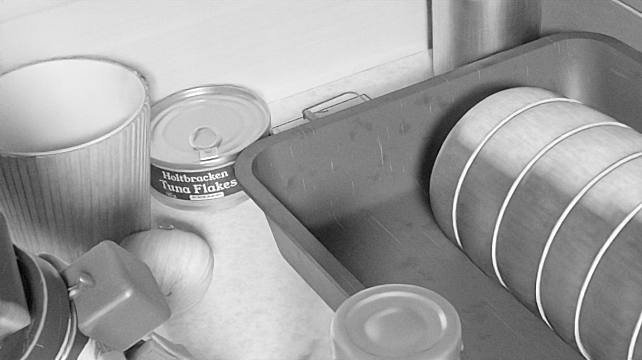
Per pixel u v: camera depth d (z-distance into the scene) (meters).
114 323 0.380
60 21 0.786
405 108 0.776
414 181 0.797
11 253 0.347
